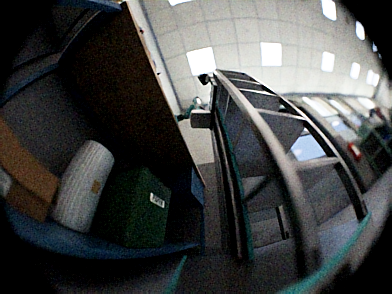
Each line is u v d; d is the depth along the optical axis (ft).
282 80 7.541
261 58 6.525
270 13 3.606
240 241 1.013
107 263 0.975
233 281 0.428
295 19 3.231
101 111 1.942
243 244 0.982
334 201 2.496
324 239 0.466
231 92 1.824
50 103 0.923
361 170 2.003
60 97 1.129
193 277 0.556
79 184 0.874
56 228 0.339
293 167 0.689
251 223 3.620
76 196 0.781
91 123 1.991
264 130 0.980
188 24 5.055
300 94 8.104
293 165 0.701
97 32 0.813
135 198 1.305
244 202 1.261
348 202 1.971
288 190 0.578
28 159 0.240
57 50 0.648
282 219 1.637
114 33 0.926
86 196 0.902
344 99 5.793
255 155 1.897
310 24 2.932
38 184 0.293
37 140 0.709
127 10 0.702
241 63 7.069
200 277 0.556
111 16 0.696
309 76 6.528
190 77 8.115
